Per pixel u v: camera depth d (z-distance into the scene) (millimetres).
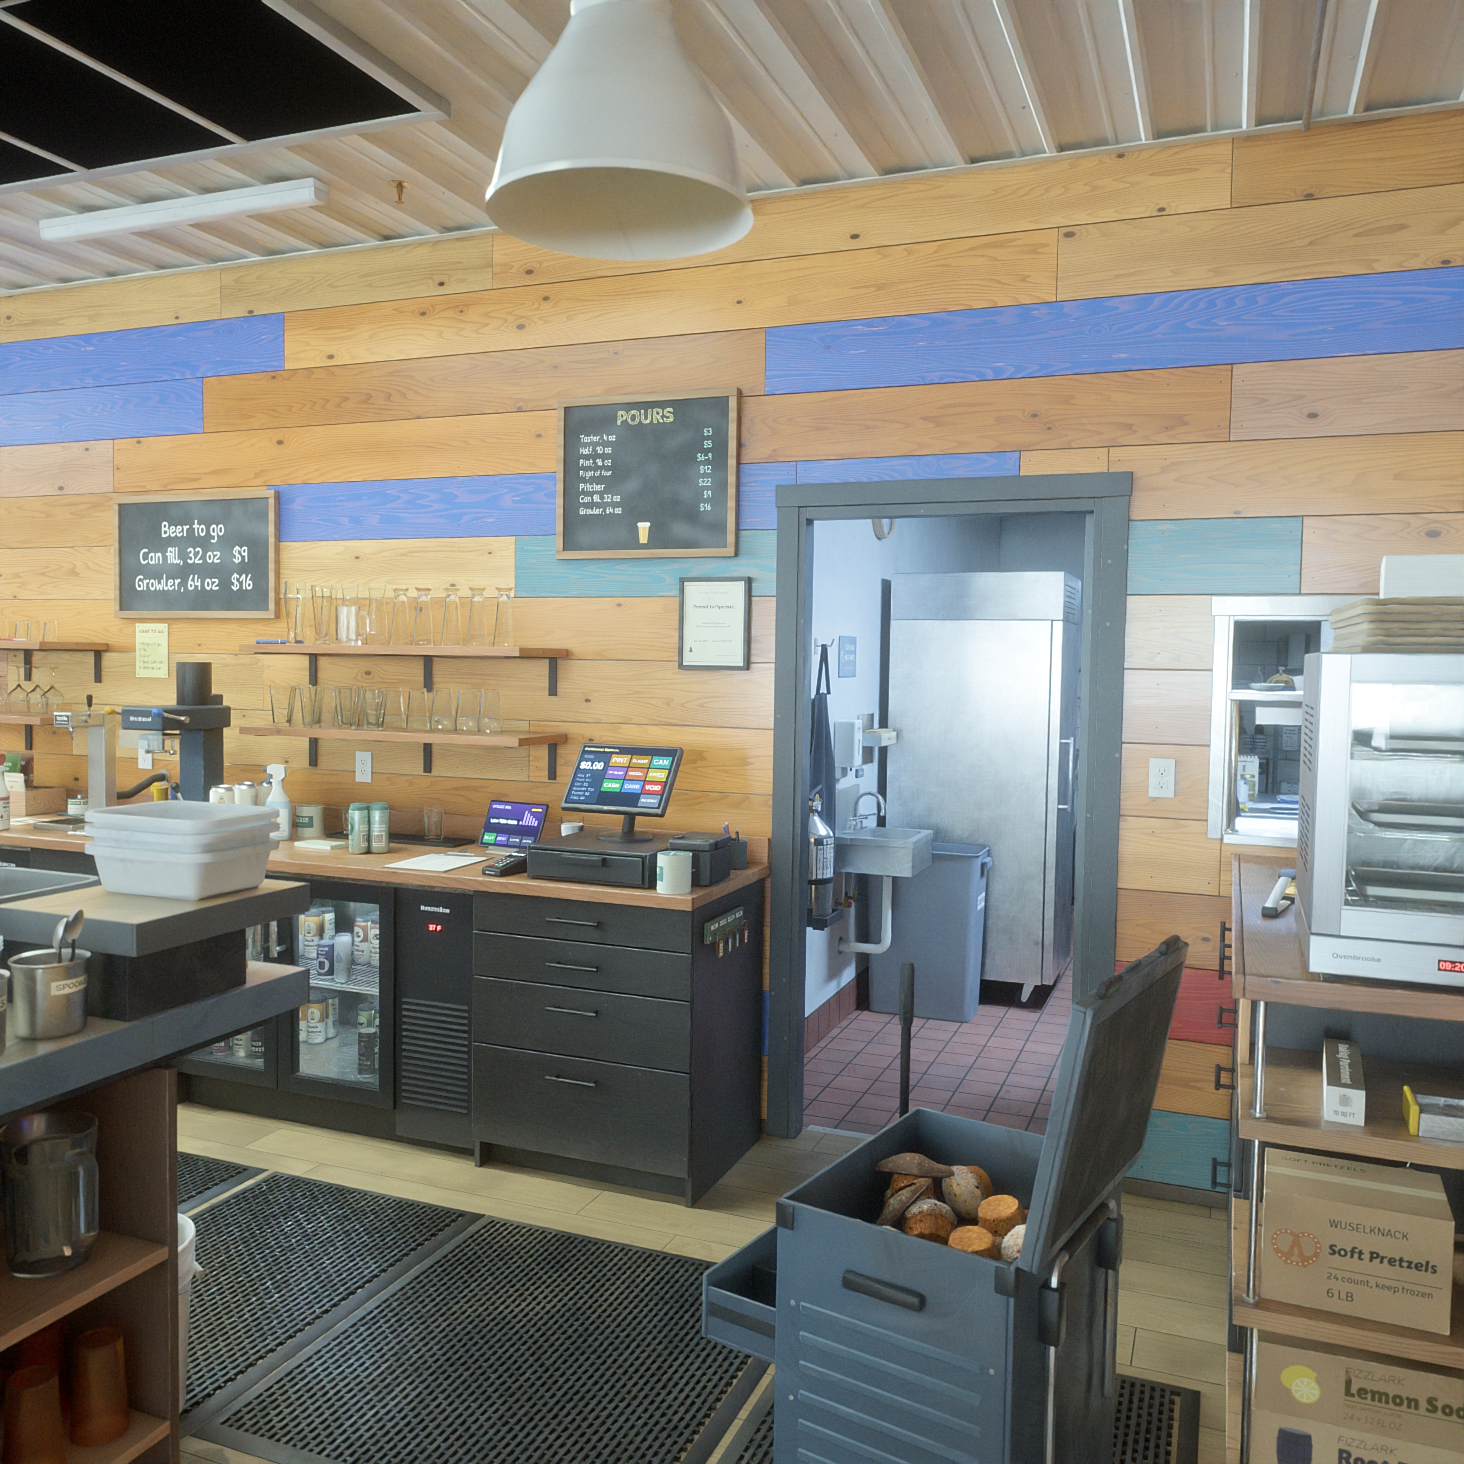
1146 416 3694
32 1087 1689
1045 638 5683
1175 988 2214
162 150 3754
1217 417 3622
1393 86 3296
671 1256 3341
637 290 4284
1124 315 3704
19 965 1756
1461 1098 2354
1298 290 3529
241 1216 3548
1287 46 3092
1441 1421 2185
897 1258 1978
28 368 5349
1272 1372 2279
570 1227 3526
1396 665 2107
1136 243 3683
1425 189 3404
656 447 4256
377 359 4689
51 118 3539
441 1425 2593
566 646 4443
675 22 3022
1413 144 3410
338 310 4745
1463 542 3407
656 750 3982
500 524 4521
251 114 3492
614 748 4037
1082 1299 2152
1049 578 5665
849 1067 4952
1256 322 3573
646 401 4259
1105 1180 2083
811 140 3695
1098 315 3731
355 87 3316
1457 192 3377
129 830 2025
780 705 4146
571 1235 3453
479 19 3022
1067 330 3765
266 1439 2538
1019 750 5747
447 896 3939
